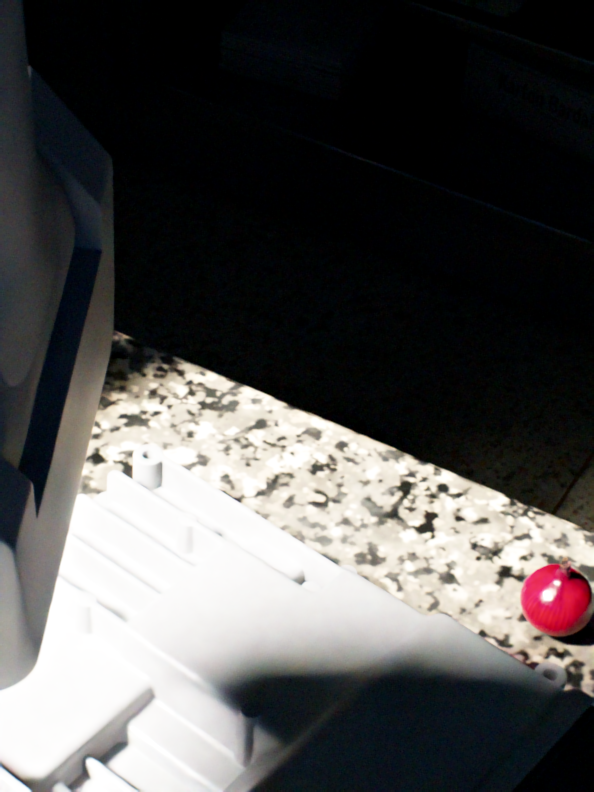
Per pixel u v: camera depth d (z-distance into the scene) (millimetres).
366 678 540
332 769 513
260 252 2308
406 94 2324
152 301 2221
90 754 544
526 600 598
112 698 549
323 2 2369
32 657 352
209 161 2390
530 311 2261
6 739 536
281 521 639
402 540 636
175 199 2377
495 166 2221
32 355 317
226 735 544
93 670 557
